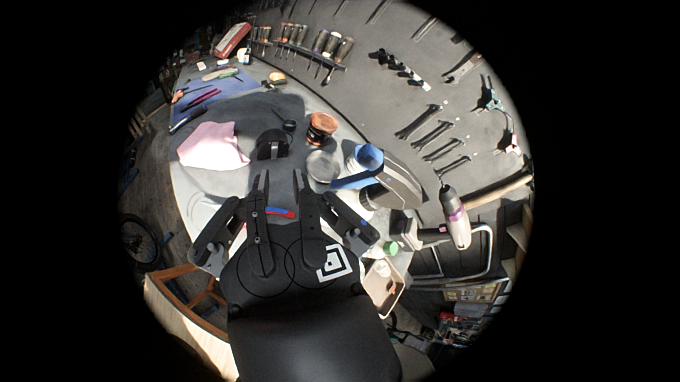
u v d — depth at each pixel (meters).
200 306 0.412
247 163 0.224
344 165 0.335
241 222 0.083
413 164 0.326
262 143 0.201
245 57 0.305
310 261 0.051
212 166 0.186
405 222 0.301
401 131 0.295
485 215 0.174
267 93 0.324
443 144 0.217
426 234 0.247
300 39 0.210
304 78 0.378
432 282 0.426
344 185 0.122
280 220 0.224
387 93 0.247
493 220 0.145
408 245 0.287
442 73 0.102
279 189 0.242
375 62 0.196
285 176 0.256
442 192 0.162
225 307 0.546
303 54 0.285
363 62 0.215
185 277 0.456
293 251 0.061
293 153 0.283
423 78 0.149
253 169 0.231
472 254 0.242
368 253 0.207
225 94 0.249
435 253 0.395
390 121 0.300
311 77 0.357
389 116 0.292
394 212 0.362
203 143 0.174
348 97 0.337
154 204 0.439
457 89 0.101
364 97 0.302
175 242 0.516
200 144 0.170
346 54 0.208
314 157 0.298
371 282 0.249
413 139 0.281
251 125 0.260
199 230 0.146
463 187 0.217
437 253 0.414
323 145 0.328
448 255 0.360
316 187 0.278
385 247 0.180
